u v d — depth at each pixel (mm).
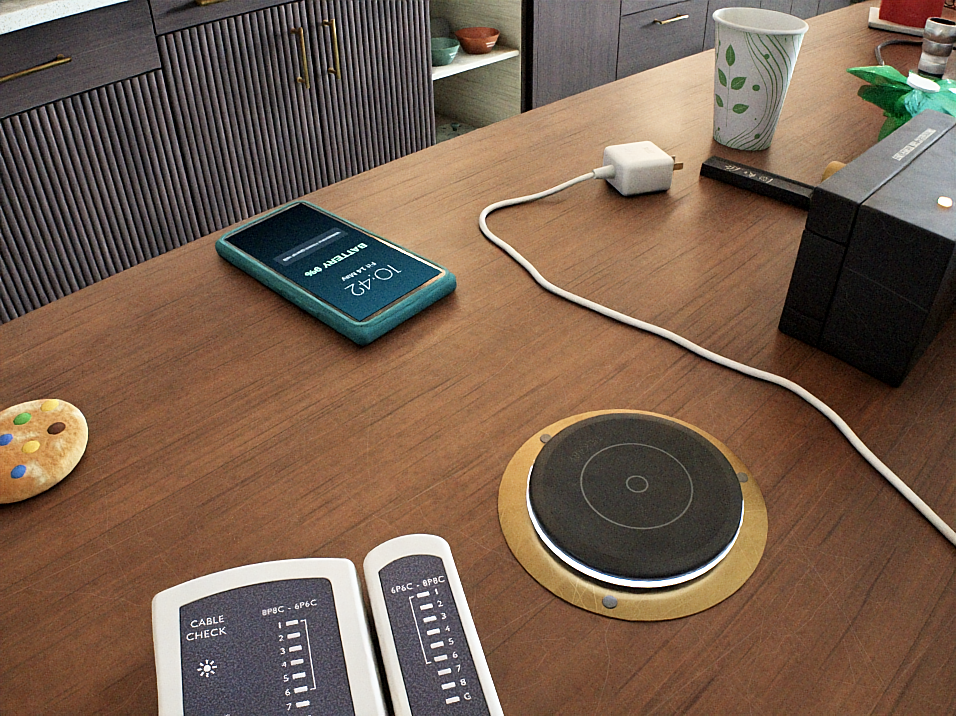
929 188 353
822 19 1020
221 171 1793
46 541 296
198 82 1646
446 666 223
